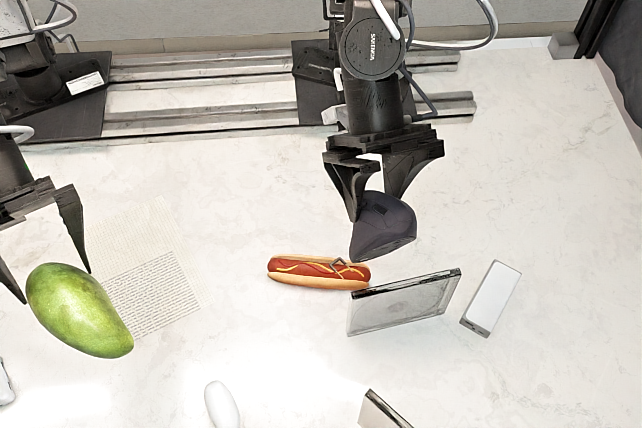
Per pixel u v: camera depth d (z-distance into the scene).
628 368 0.819
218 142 1.021
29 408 0.780
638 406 0.792
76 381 0.799
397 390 0.799
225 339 0.833
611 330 0.848
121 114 0.999
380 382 0.804
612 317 0.859
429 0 2.287
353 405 0.787
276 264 0.864
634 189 0.980
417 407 0.787
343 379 0.806
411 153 0.630
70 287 0.606
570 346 0.835
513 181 0.986
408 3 0.586
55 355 0.818
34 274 0.626
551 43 1.138
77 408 0.780
